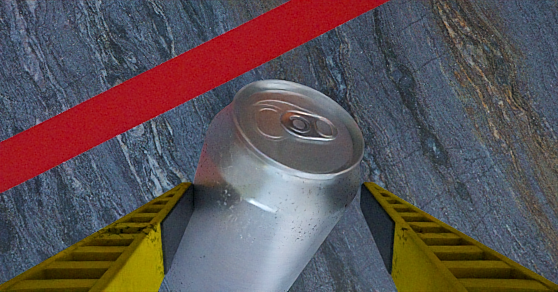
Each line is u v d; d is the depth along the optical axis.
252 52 0.263
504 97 0.255
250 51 0.263
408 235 0.104
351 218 0.248
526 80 0.257
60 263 0.089
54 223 0.251
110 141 0.257
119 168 0.255
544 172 0.249
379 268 0.243
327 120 0.150
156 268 0.112
